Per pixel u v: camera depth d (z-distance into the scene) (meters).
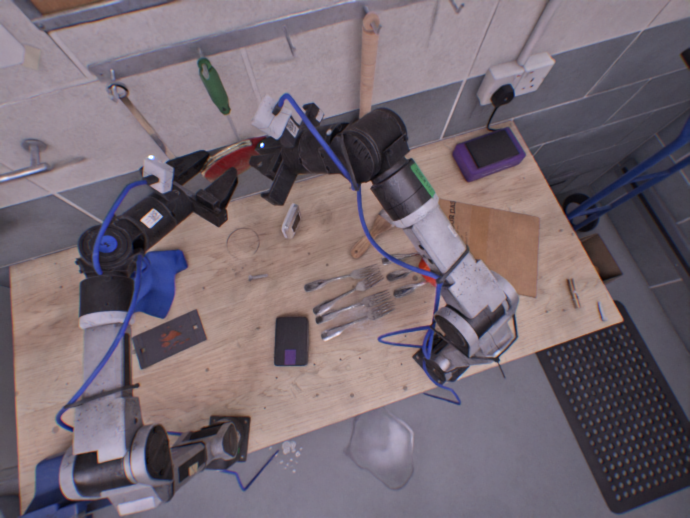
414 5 0.593
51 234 0.859
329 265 0.916
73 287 0.905
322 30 0.583
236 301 0.890
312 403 0.818
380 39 0.635
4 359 0.945
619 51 0.898
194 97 0.625
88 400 0.407
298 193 0.978
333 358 0.847
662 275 1.708
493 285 0.438
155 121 0.646
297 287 0.899
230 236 0.942
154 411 0.817
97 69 0.520
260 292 0.897
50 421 0.813
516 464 1.572
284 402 0.820
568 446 1.591
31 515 0.650
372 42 0.577
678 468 1.553
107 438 0.397
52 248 0.914
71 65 0.509
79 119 0.594
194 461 0.556
